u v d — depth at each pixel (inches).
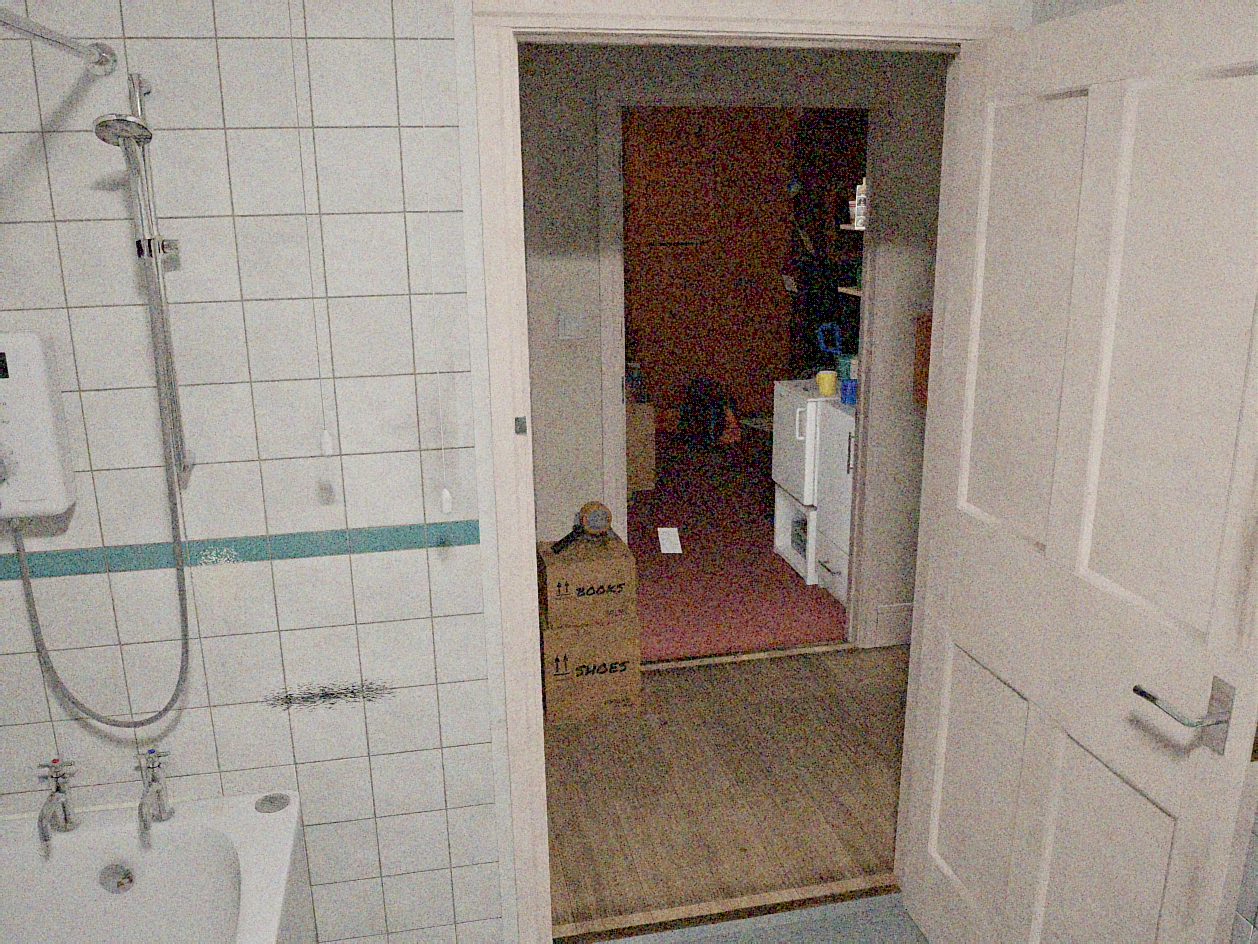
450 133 72.18
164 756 77.37
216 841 77.19
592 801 117.51
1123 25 60.55
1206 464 57.42
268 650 79.13
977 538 81.37
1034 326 72.64
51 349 68.90
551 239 130.71
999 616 78.96
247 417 74.27
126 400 72.15
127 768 79.17
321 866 84.93
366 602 79.82
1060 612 71.23
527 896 89.45
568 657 133.48
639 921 97.82
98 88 66.65
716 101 131.48
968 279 79.92
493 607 82.42
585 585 132.26
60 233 68.43
